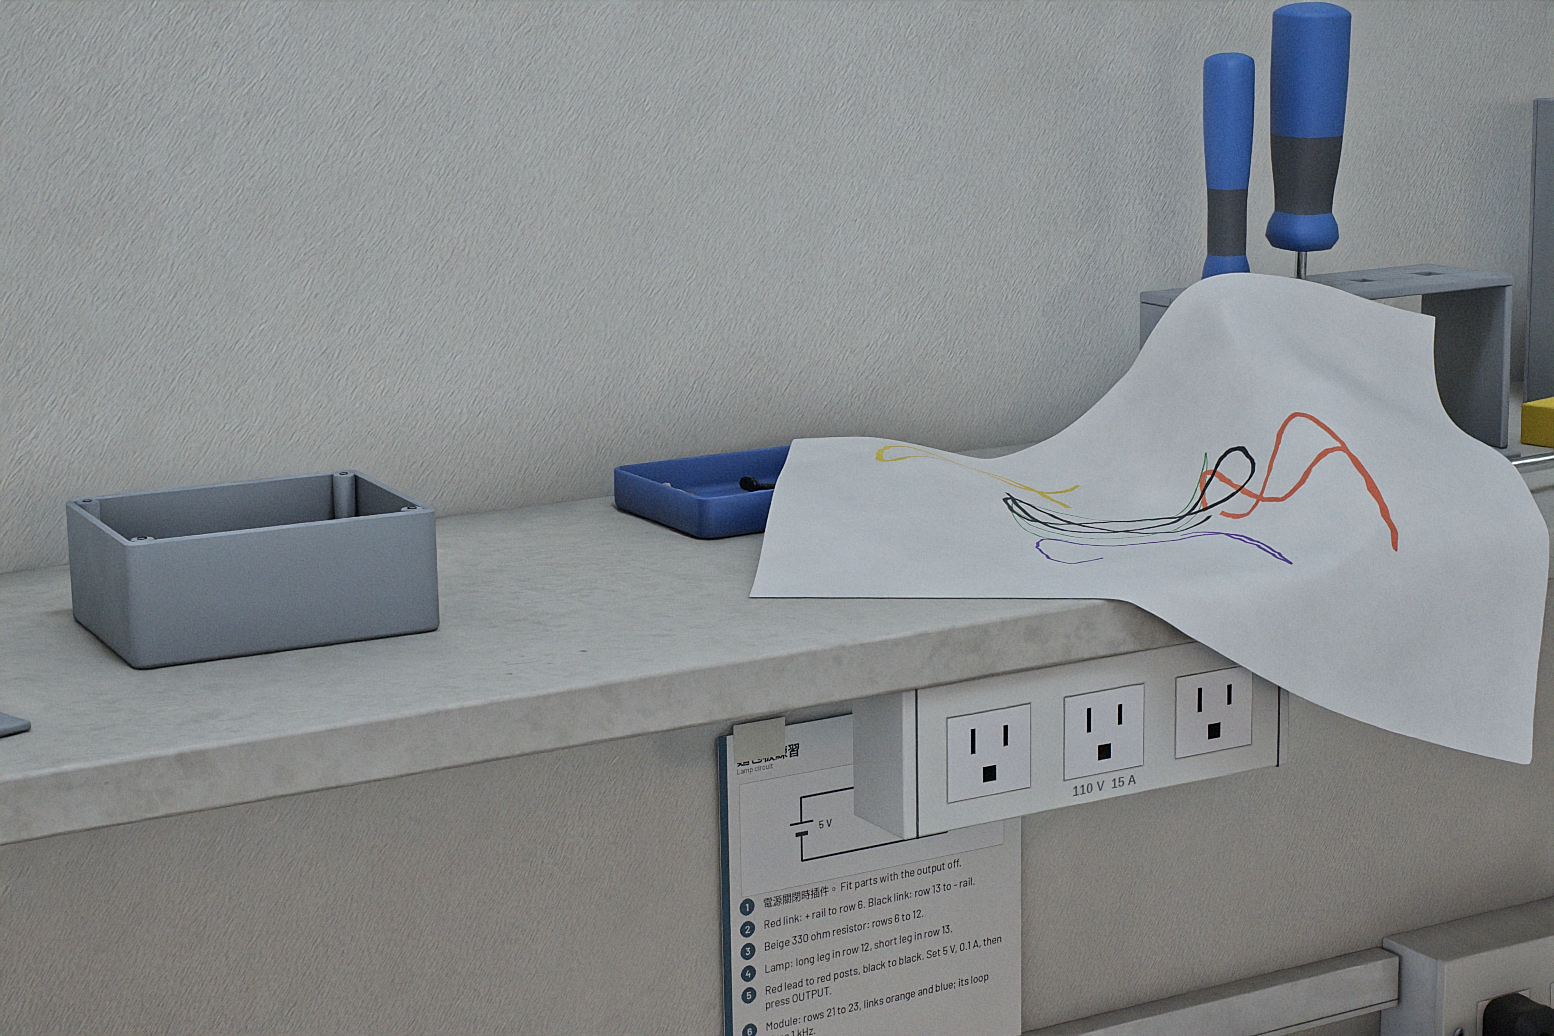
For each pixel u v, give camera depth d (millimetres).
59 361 1046
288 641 929
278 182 1075
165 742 832
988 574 1016
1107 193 1259
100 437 1058
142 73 1044
